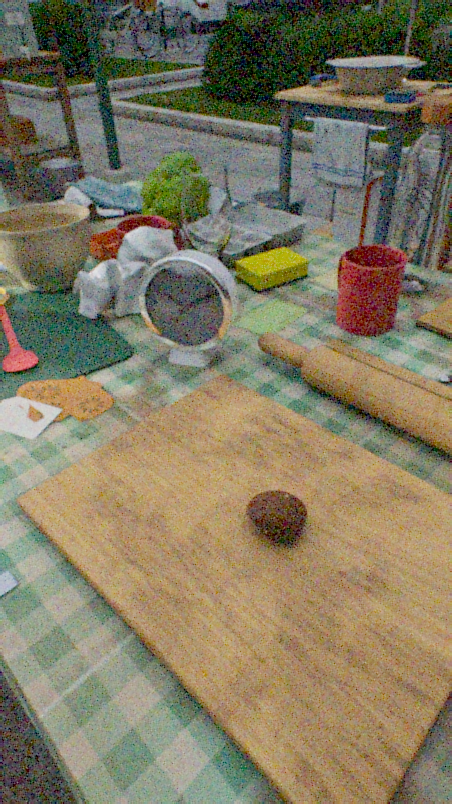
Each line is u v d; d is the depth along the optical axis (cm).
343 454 50.2
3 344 71.3
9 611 40.4
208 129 514.5
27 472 52.2
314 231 259.2
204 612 37.9
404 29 435.3
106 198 115.4
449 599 38.1
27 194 359.1
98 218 112.1
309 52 488.4
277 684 33.8
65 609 40.3
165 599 38.8
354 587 39.0
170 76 811.9
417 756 32.0
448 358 65.4
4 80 790.2
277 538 41.1
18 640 38.5
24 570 43.2
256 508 41.1
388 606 37.8
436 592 38.5
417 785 30.9
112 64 938.3
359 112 192.3
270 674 34.3
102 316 77.5
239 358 67.2
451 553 41.1
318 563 40.7
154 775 31.7
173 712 34.3
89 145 493.3
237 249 90.9
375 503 45.3
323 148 200.6
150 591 39.4
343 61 210.7
